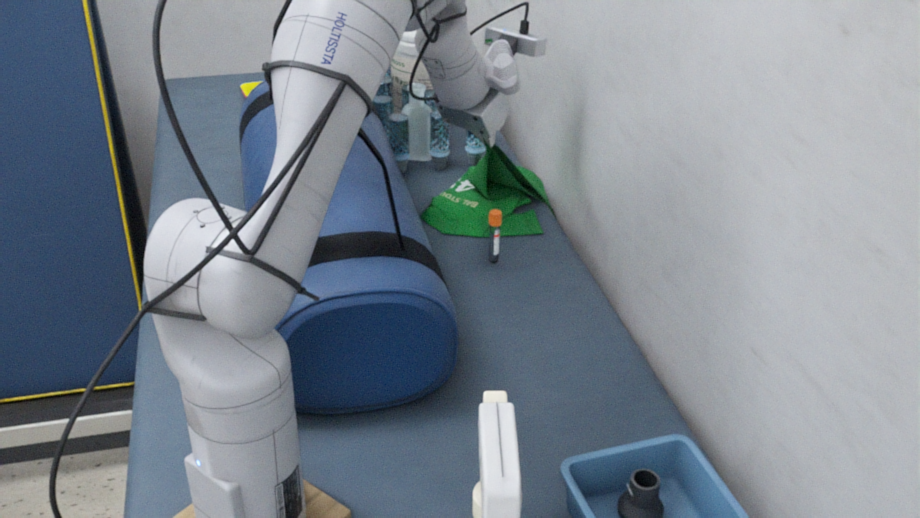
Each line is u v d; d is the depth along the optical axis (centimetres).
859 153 74.8
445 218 137.0
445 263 127.8
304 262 72.5
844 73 75.5
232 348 75.7
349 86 72.0
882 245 73.3
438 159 149.8
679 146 106.3
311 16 71.7
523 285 123.5
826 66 77.8
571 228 146.8
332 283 94.4
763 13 86.2
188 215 70.2
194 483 82.2
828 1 76.5
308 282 95.0
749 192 92.3
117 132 182.1
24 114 162.1
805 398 86.6
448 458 96.5
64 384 184.4
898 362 73.0
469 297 121.0
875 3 70.9
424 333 97.5
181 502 91.0
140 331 115.0
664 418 102.1
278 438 78.7
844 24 74.8
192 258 68.1
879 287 74.3
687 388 111.5
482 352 111.4
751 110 90.2
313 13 71.8
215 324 69.5
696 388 109.1
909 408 72.4
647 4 110.3
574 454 97.2
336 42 71.3
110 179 170.1
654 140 112.7
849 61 74.8
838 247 79.0
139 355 110.8
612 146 126.1
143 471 94.4
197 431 77.3
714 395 104.8
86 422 162.2
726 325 100.1
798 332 86.5
